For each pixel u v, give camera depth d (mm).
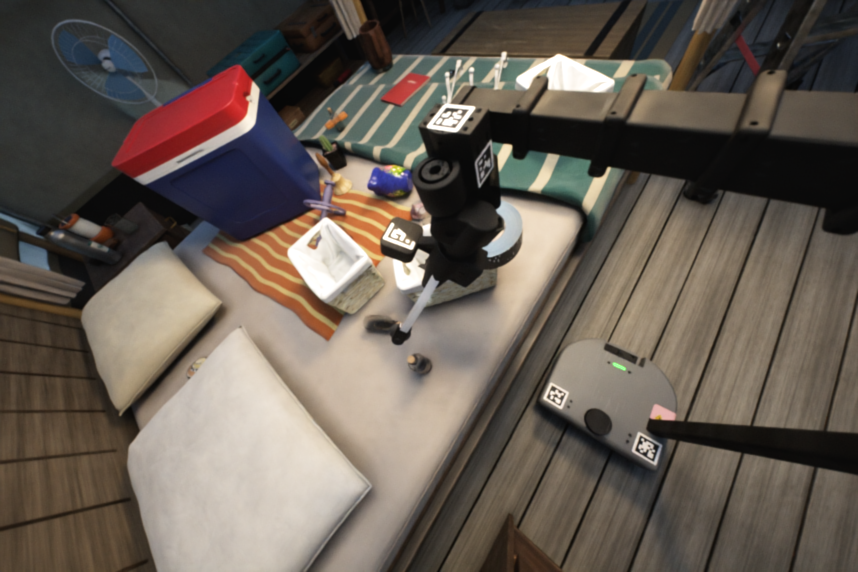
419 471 538
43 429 656
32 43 1448
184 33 1849
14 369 738
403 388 616
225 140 728
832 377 816
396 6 2821
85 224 1310
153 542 497
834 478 729
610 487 845
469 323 641
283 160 836
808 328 882
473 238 270
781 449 379
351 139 1156
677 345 962
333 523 472
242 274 960
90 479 627
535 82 209
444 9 2826
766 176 154
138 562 552
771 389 842
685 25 1701
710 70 1168
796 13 772
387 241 326
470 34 1517
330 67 2373
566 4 2219
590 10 1285
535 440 954
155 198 2081
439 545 899
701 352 933
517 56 1303
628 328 1030
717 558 724
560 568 746
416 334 667
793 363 855
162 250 1026
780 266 981
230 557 444
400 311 709
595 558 787
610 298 1096
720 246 1068
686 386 904
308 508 465
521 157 235
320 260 787
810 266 956
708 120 155
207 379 635
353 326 730
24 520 507
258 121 763
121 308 843
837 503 709
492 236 280
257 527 457
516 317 627
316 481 483
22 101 1491
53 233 1089
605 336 1039
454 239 282
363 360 675
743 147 143
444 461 601
